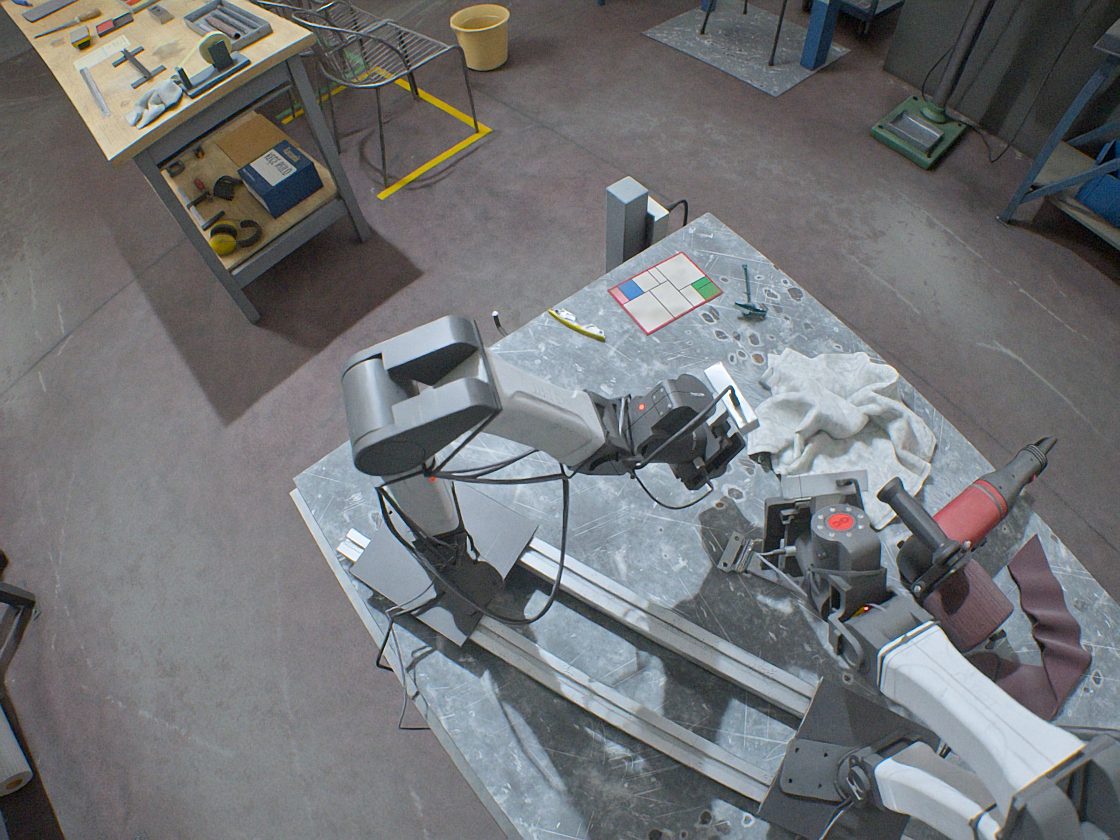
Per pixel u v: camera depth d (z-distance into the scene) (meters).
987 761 0.358
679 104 2.576
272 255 2.014
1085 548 1.561
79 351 2.161
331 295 2.166
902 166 2.351
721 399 0.706
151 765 1.446
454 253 2.217
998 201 2.251
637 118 2.536
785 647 0.793
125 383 2.061
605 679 0.792
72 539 1.780
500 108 2.625
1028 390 1.826
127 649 1.605
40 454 1.946
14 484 1.894
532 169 2.407
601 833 0.701
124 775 1.430
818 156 2.383
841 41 2.854
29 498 1.863
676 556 0.863
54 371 2.126
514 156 2.454
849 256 2.119
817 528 0.553
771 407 0.935
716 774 0.690
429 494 0.616
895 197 2.261
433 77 2.797
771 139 2.441
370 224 2.323
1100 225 1.894
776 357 0.998
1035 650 0.749
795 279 2.078
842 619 0.545
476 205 2.328
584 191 2.329
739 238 1.128
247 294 2.206
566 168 2.398
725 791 0.714
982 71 2.303
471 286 2.138
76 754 1.454
